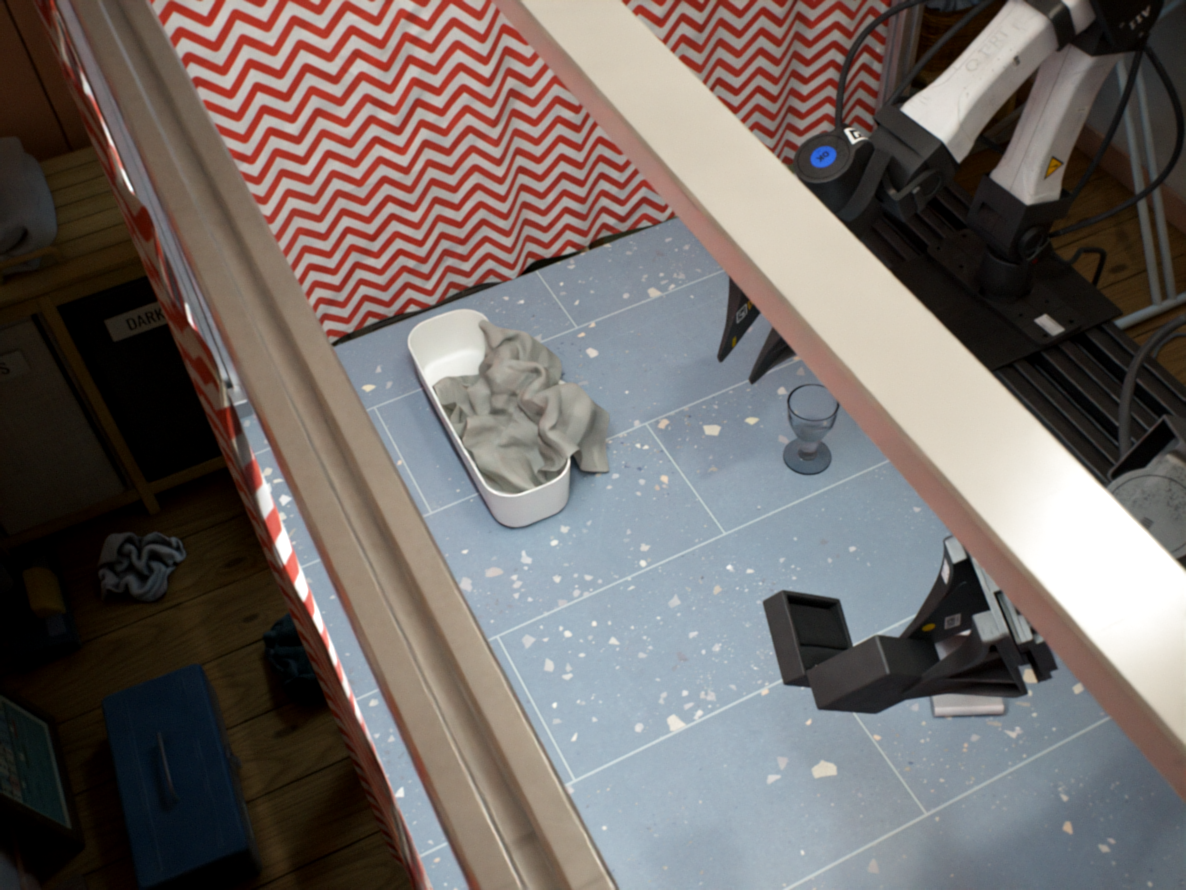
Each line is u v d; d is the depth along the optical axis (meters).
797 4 1.559
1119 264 2.864
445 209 1.536
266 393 0.397
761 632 1.297
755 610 1.314
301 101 1.345
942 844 1.147
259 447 1.493
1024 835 1.148
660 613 1.318
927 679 0.849
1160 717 0.294
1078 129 1.330
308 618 0.345
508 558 1.373
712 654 1.284
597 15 0.491
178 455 2.495
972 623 0.792
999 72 1.193
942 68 2.946
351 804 2.153
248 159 1.356
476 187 1.530
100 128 0.508
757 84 1.613
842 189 1.176
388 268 1.561
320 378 0.400
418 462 1.465
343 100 1.368
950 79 1.213
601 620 1.317
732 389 1.508
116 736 2.144
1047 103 1.301
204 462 2.543
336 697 0.403
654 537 1.379
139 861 2.003
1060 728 1.212
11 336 2.142
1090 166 1.356
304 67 1.319
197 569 2.481
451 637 0.337
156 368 2.322
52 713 2.298
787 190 0.419
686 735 1.230
